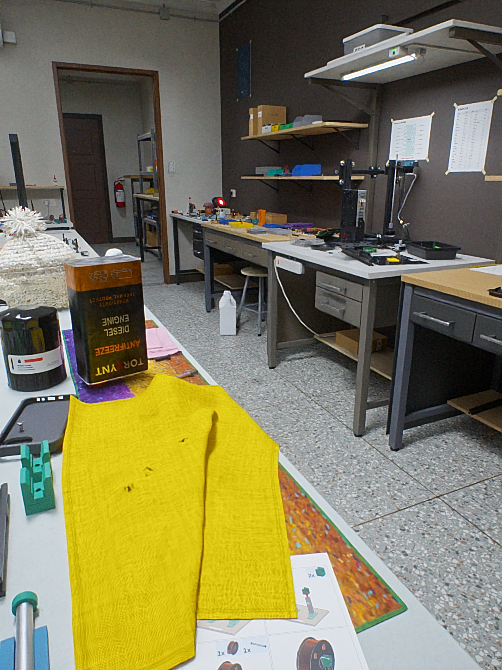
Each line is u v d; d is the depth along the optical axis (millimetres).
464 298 1575
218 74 4747
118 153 7985
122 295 746
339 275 2091
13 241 1147
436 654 347
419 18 2384
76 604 384
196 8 4479
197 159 4902
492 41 1736
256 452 598
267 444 616
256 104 4119
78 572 418
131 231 8441
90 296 715
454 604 1291
